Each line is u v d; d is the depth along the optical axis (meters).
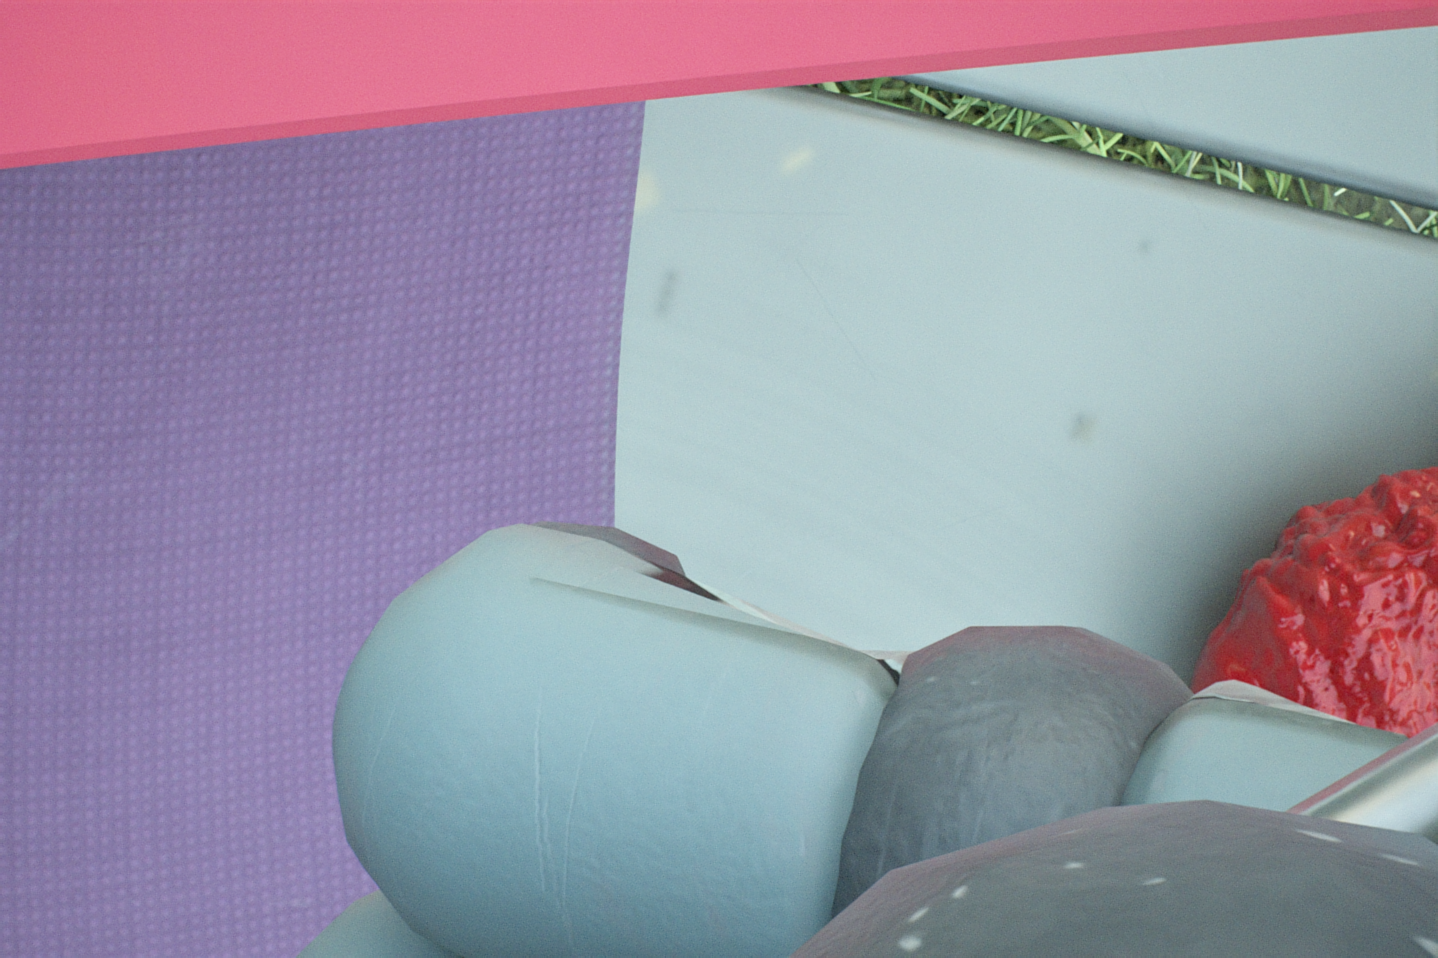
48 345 0.291
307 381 0.300
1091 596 0.336
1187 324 0.335
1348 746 0.099
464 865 0.107
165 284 0.294
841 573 0.325
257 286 0.297
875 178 0.319
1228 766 0.099
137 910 0.304
